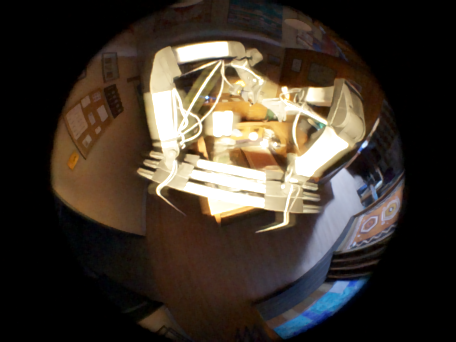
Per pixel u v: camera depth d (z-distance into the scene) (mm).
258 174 475
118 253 621
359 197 1298
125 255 657
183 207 1251
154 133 1877
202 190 415
